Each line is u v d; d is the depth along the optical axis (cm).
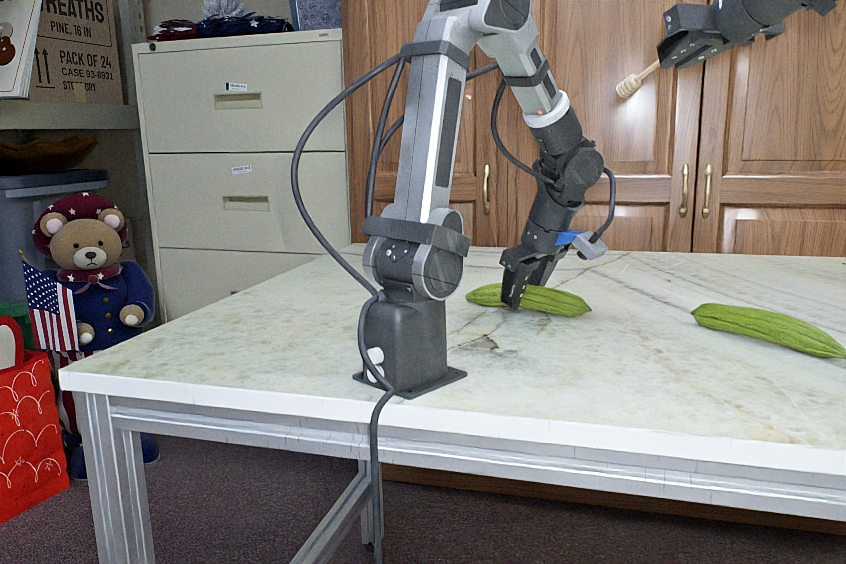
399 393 65.6
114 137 282.4
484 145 170.8
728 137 153.3
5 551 173.3
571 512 185.8
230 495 198.1
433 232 63.8
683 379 68.9
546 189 86.8
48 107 218.5
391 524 181.8
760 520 176.8
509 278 93.3
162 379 71.9
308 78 195.3
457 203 177.4
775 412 60.5
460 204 177.2
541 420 60.2
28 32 194.6
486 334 85.5
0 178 198.9
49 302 194.5
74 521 186.3
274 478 207.4
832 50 142.8
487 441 63.2
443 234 64.6
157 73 211.2
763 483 57.8
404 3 169.8
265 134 203.6
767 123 149.6
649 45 153.9
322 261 136.8
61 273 203.0
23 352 188.9
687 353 76.8
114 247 207.0
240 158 208.2
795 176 150.0
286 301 104.5
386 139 79.0
